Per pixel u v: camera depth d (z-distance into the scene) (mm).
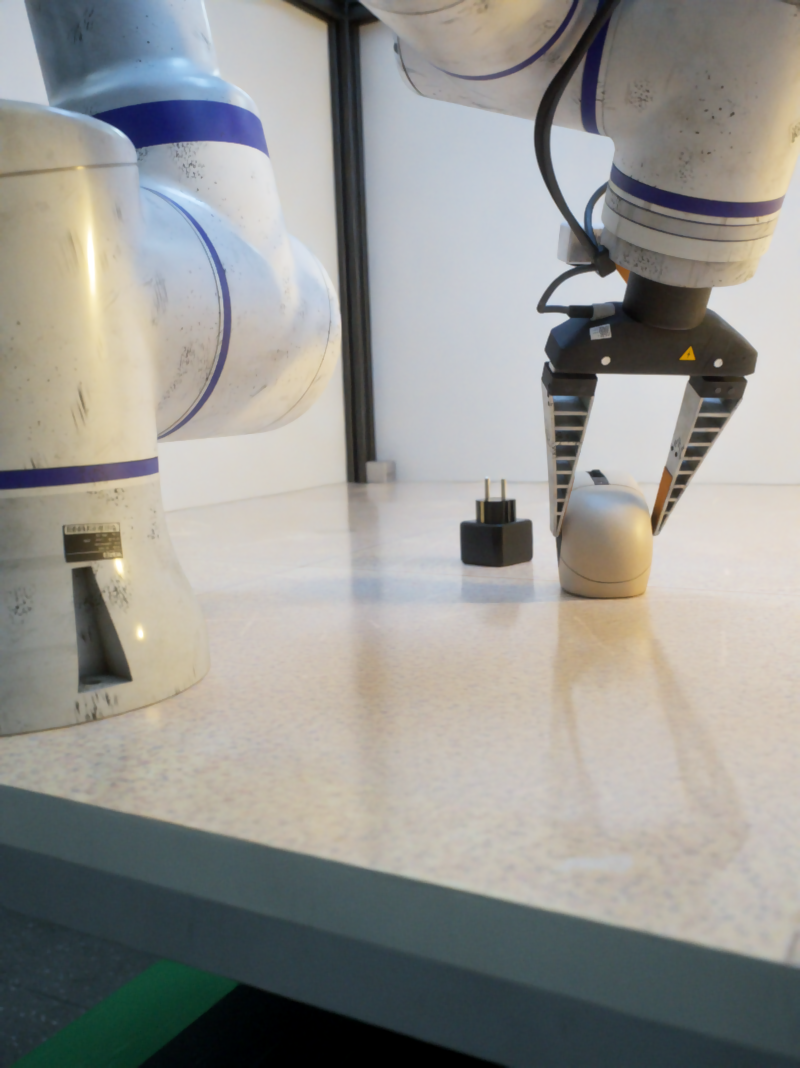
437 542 1021
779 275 1442
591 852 323
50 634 470
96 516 493
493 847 329
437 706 481
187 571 898
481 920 300
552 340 645
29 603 470
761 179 546
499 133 1617
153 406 544
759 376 1474
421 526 1152
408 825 348
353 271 1736
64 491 481
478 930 301
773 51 505
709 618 643
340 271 1749
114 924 395
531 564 870
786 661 537
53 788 394
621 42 527
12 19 1156
